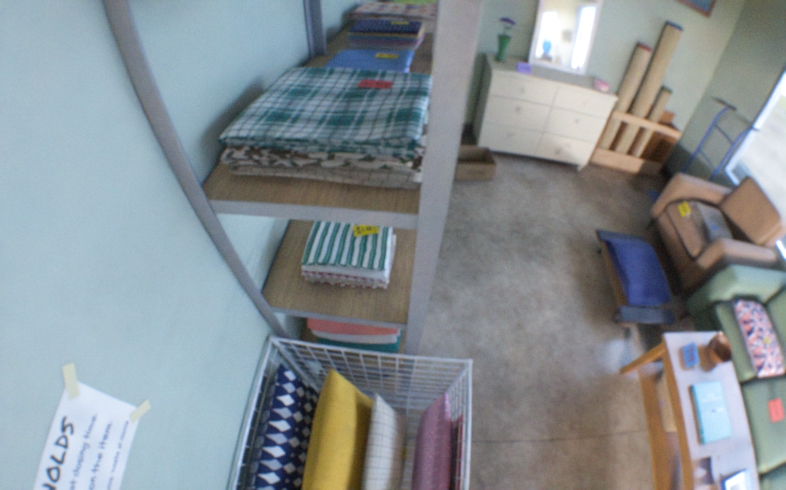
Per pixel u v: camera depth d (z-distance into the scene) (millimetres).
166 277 416
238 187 473
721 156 1929
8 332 154
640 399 1387
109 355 295
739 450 775
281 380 764
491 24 2096
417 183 473
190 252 475
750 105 1510
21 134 155
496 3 1953
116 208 304
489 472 1215
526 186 2462
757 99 1423
